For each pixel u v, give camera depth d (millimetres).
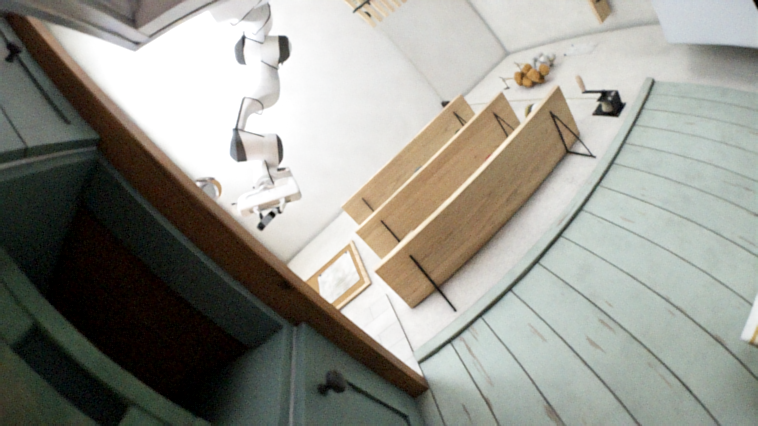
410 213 973
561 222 485
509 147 599
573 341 322
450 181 933
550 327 387
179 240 362
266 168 880
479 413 383
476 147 888
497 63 1538
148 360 472
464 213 661
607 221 378
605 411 193
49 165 228
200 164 1785
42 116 237
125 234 358
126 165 341
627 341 225
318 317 432
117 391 173
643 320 214
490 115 845
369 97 1659
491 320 514
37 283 348
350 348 458
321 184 1855
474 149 891
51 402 117
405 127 1727
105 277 404
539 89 913
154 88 1583
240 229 403
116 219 349
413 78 1610
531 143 593
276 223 1942
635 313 235
